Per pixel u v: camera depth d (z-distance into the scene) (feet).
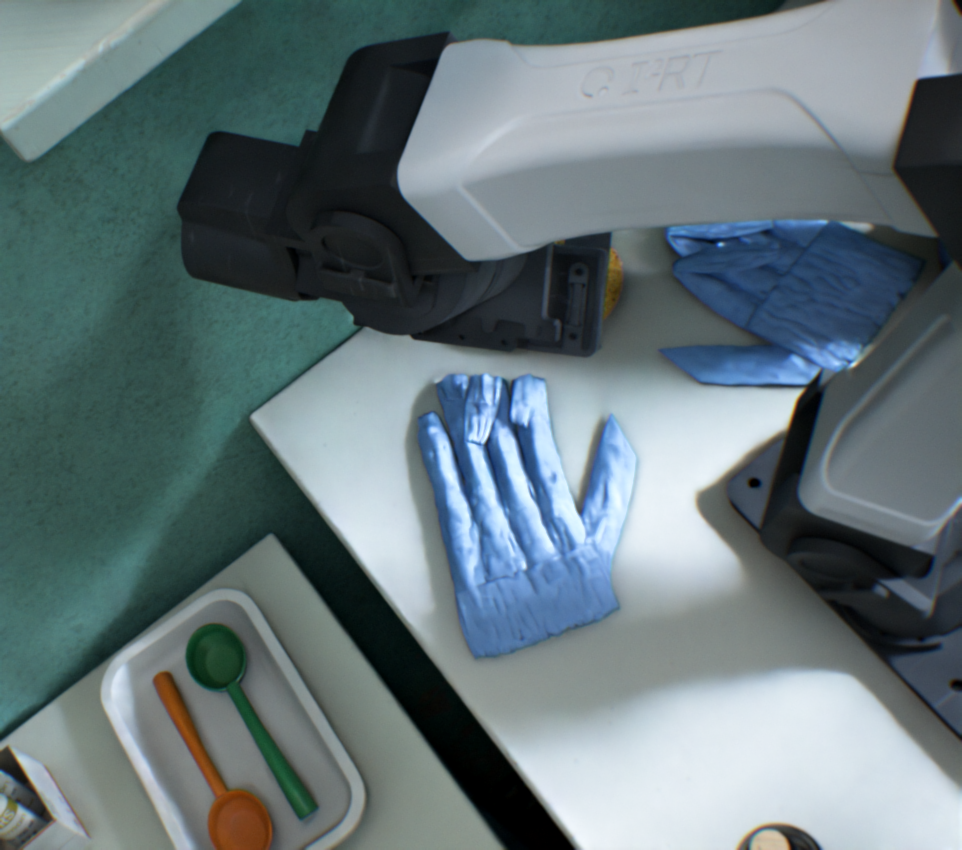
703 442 2.986
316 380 3.353
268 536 3.649
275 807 3.341
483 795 5.260
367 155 1.976
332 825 3.274
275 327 3.255
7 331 2.899
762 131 1.639
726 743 2.725
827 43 1.624
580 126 1.789
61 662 3.631
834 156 1.603
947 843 2.536
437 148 1.906
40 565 3.373
